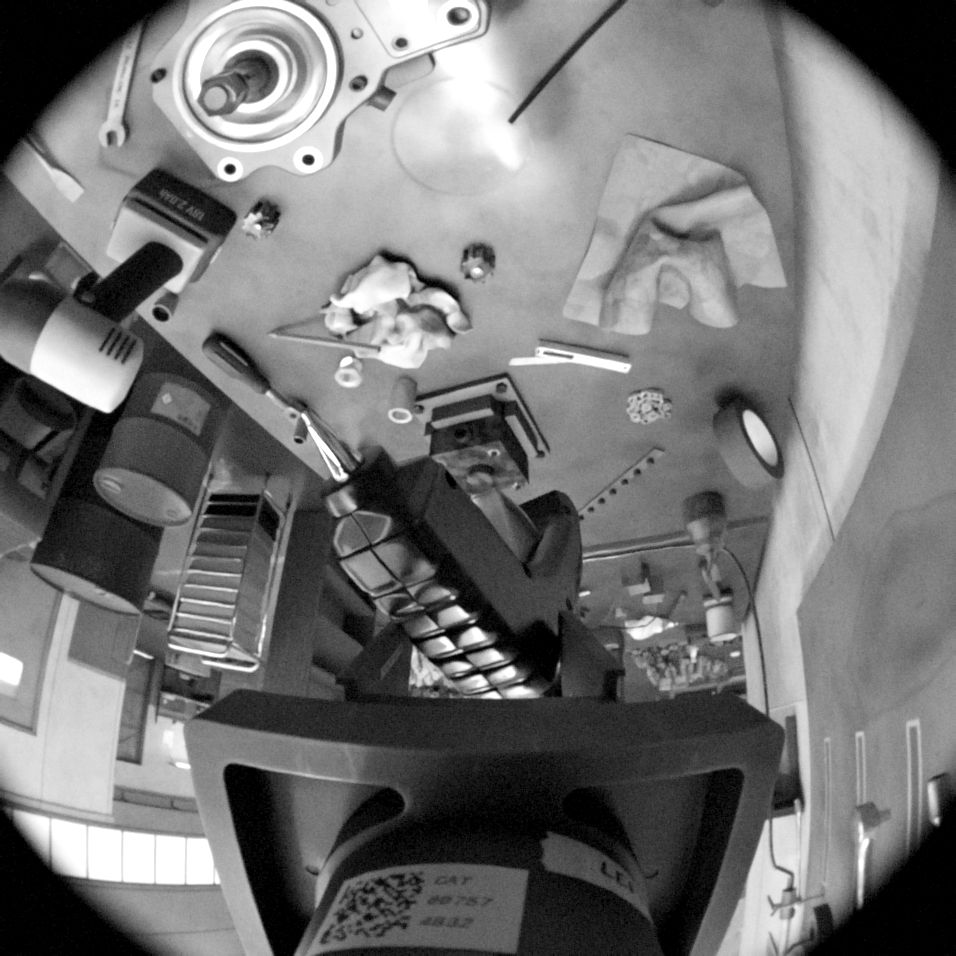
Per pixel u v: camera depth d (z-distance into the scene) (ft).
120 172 1.098
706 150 1.087
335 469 0.417
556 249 1.459
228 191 1.246
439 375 1.989
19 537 4.207
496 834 0.198
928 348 0.684
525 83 0.989
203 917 26.330
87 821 21.671
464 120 1.096
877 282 0.909
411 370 1.969
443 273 1.563
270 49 0.556
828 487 1.737
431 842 0.193
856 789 1.178
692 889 0.234
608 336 1.762
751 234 1.264
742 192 1.051
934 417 0.720
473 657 0.472
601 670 0.335
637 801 0.255
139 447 4.459
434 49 0.608
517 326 1.752
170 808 28.396
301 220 1.370
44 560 4.545
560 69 0.927
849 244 0.995
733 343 1.719
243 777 0.241
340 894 0.168
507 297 1.641
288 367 1.958
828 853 1.327
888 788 0.905
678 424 2.168
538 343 1.785
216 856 0.214
